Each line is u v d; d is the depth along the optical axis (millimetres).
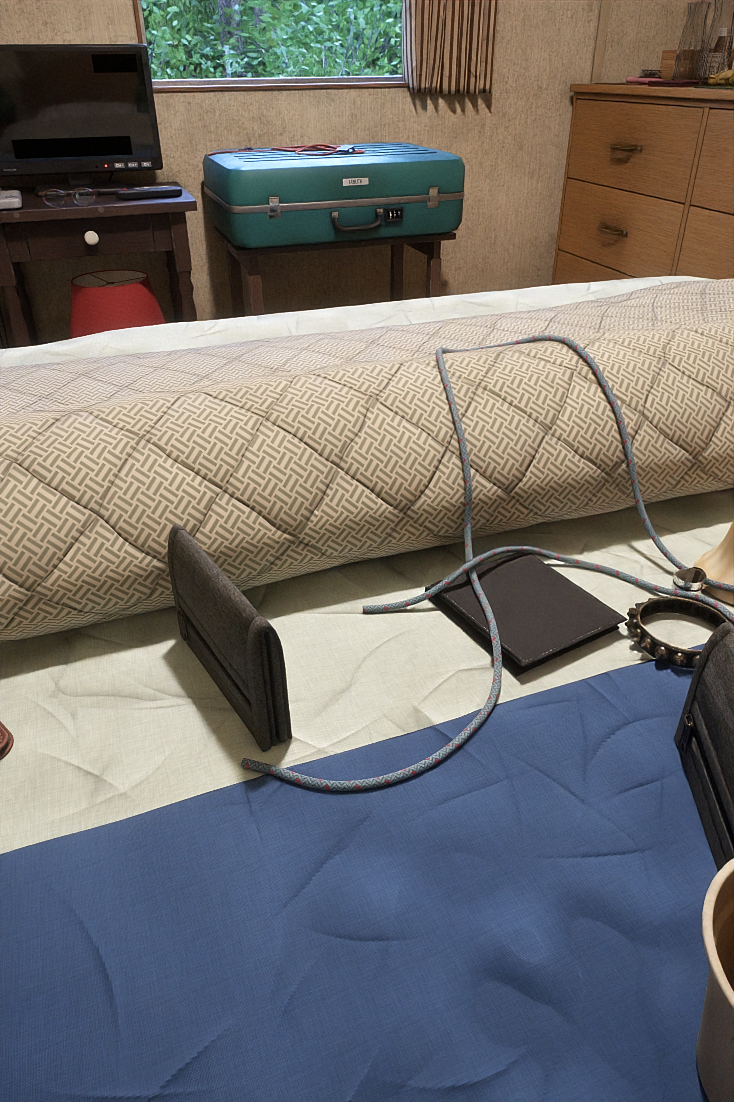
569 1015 322
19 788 428
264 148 2241
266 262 2496
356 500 555
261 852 390
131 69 1984
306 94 2286
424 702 483
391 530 567
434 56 2326
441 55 2288
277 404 569
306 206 1966
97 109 2007
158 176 2268
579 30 2448
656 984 333
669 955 343
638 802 413
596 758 440
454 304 1175
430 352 933
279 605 570
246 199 1914
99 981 336
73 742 457
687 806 411
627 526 661
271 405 568
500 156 2571
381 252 2604
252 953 346
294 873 380
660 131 2160
